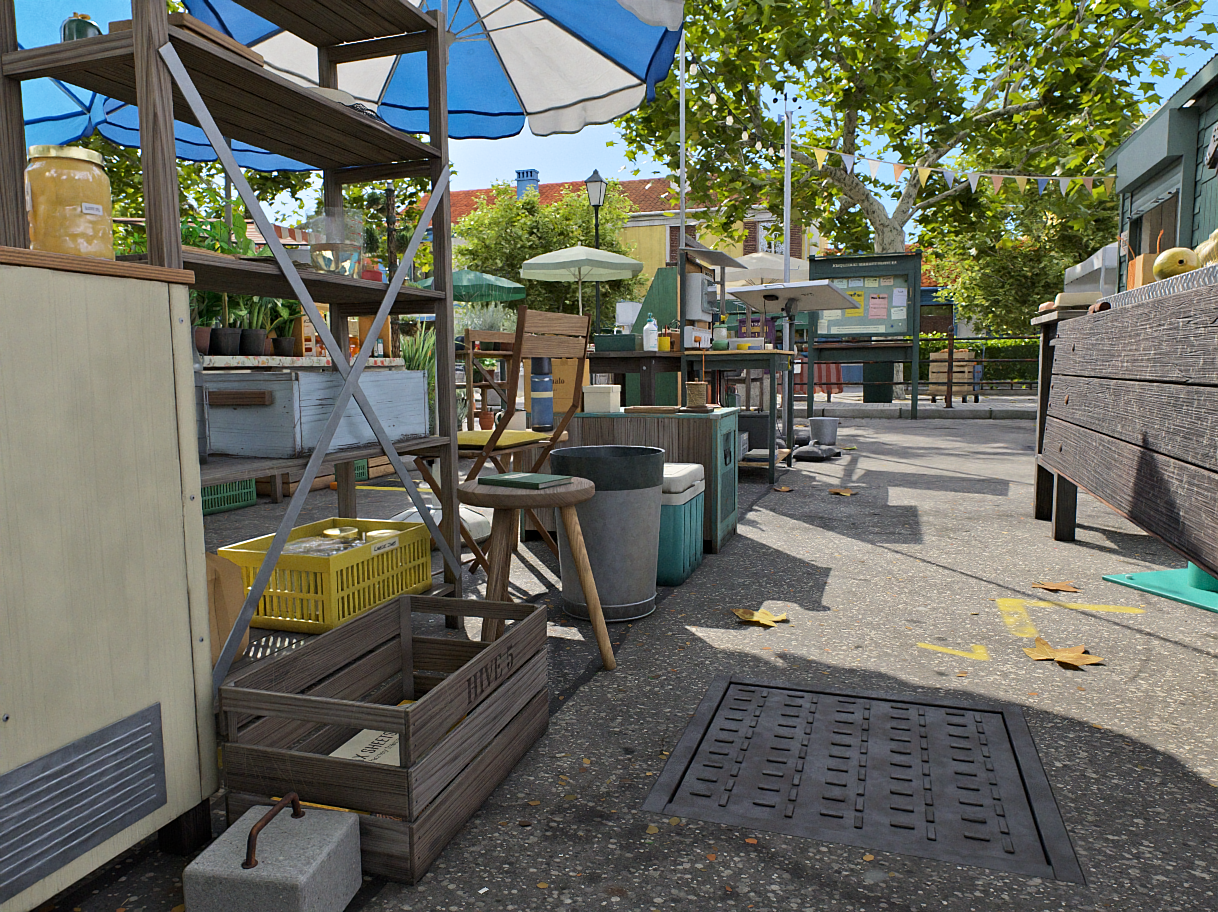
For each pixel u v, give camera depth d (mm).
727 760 1449
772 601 2403
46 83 3006
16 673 929
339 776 1117
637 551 2211
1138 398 1386
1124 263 8542
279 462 1586
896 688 1749
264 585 1492
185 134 5459
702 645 2033
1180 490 1148
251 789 1163
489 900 1071
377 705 1092
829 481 4828
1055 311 3337
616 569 2199
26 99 3012
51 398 960
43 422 952
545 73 3753
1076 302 3120
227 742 1173
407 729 1078
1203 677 1788
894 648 1994
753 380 9311
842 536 3291
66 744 987
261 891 954
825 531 3393
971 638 2059
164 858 1172
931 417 10116
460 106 4025
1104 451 1564
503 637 1361
